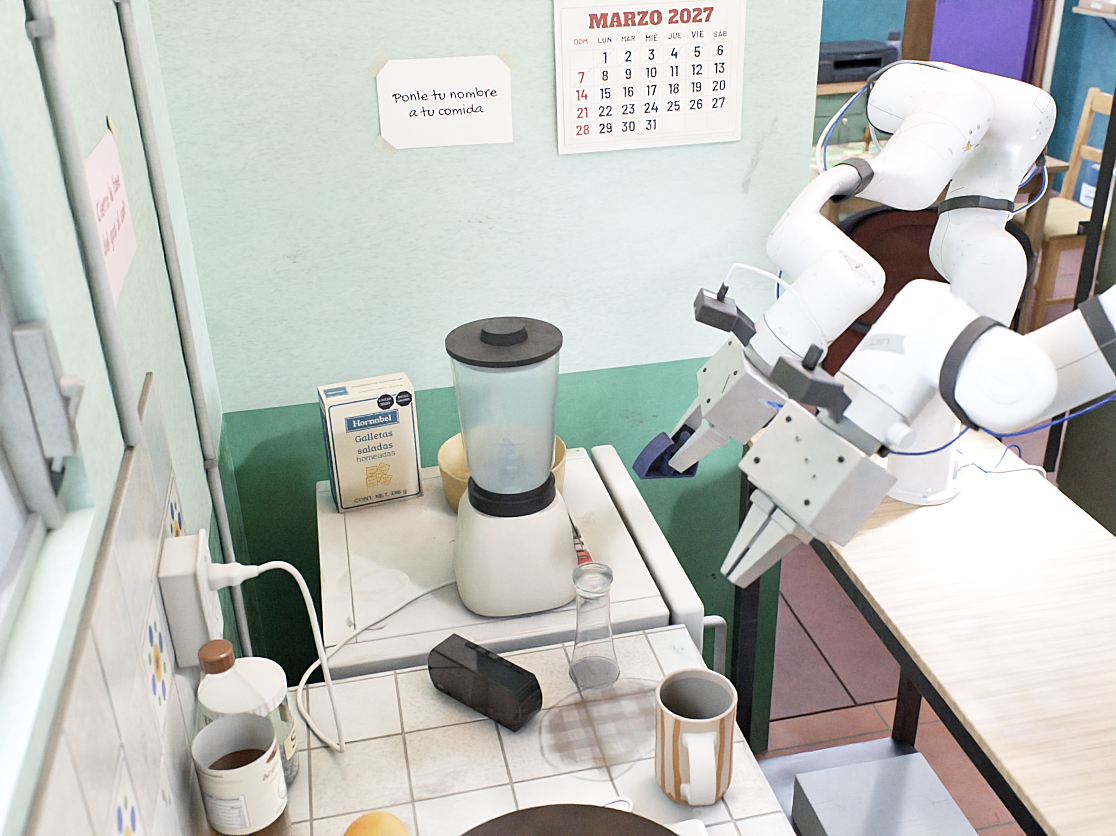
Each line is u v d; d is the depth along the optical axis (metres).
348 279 1.767
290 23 1.587
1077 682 1.281
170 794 0.980
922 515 1.610
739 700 2.080
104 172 1.061
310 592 1.999
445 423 1.912
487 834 1.019
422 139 1.695
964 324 0.897
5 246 0.775
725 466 2.076
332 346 1.810
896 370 0.914
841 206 3.815
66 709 0.700
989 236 1.420
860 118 5.384
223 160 1.648
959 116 1.278
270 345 1.786
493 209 1.769
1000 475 1.706
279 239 1.716
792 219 1.232
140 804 0.862
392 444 1.701
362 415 1.663
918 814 1.920
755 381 1.205
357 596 1.523
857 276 1.158
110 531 0.886
